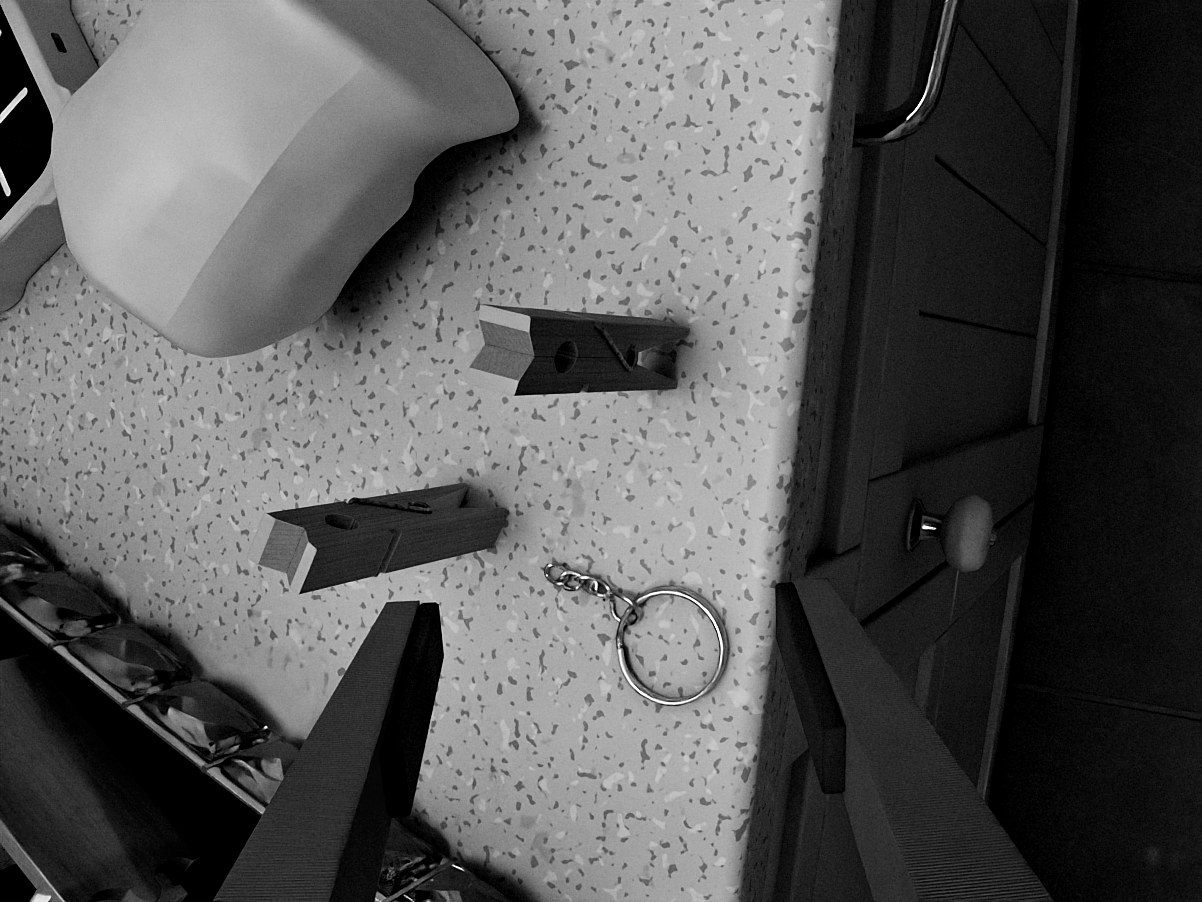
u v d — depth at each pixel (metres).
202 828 0.317
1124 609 1.061
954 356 0.642
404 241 0.318
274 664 0.342
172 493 0.351
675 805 0.300
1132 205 1.037
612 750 0.306
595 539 0.304
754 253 0.285
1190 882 1.050
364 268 0.323
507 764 0.317
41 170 0.334
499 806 0.318
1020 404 0.899
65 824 0.297
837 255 0.298
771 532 0.288
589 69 0.297
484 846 0.321
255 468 0.340
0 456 0.377
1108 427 1.058
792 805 0.467
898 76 0.445
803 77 0.278
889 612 0.547
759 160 0.283
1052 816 1.094
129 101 0.261
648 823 0.303
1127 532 1.057
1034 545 1.087
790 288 0.283
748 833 0.299
